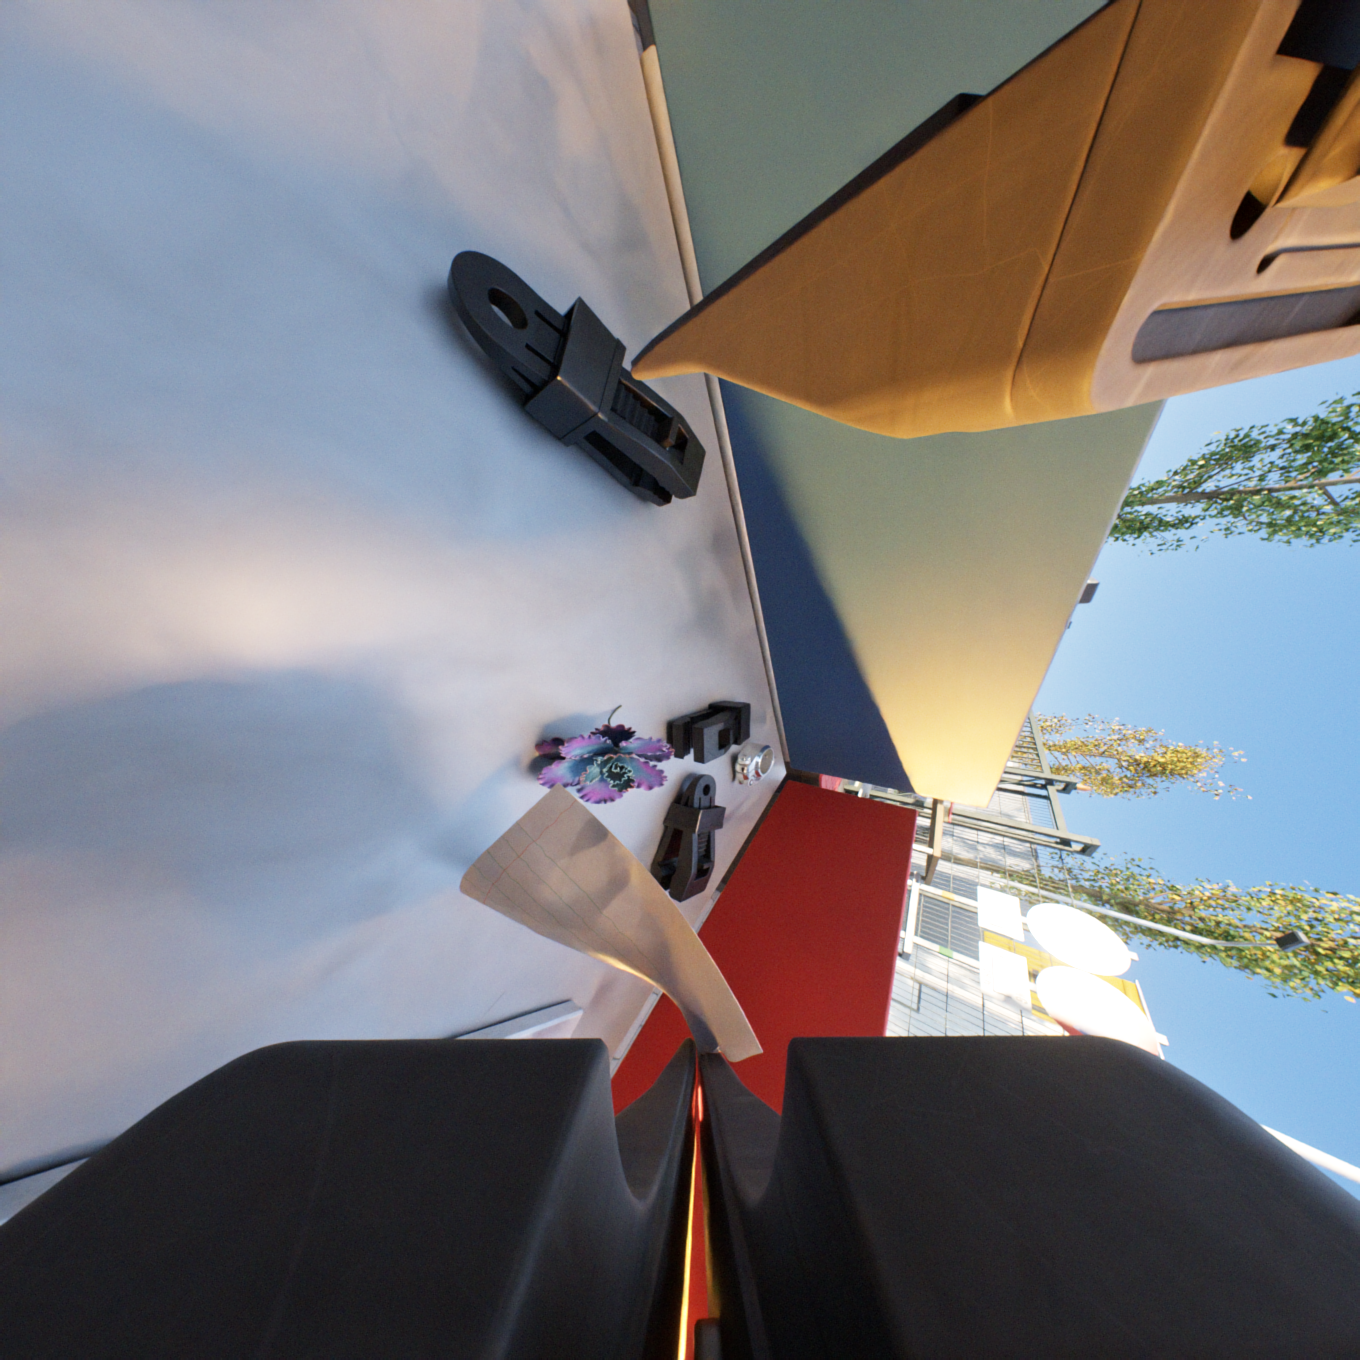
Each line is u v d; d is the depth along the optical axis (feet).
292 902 0.339
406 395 0.353
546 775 0.511
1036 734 14.175
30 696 0.226
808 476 0.777
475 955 0.499
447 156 0.353
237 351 0.270
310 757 0.334
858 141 0.480
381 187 0.319
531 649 0.501
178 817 0.279
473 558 0.424
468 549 0.418
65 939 0.248
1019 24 0.388
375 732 0.372
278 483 0.295
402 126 0.324
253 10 0.255
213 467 0.269
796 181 0.525
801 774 5.605
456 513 0.403
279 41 0.266
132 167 0.228
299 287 0.290
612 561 0.598
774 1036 0.800
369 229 0.317
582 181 0.465
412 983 0.436
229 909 0.307
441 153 0.349
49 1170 0.251
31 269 0.209
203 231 0.252
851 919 0.994
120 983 0.268
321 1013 0.369
